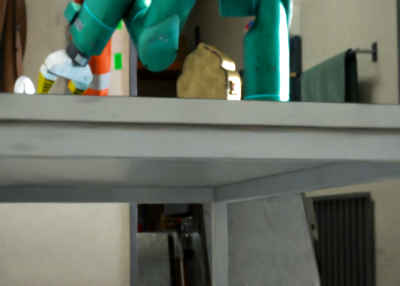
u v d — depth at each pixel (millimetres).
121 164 2236
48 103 1417
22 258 3921
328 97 5332
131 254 4020
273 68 2525
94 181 2853
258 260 4394
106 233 4012
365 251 5087
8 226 3916
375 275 5031
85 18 2369
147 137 1464
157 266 4834
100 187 3134
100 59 3873
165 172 2512
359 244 5142
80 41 2379
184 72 2344
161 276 4808
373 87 5075
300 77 5826
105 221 4015
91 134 1441
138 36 2322
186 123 1473
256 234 4464
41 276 3935
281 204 4572
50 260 3948
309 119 1526
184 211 6136
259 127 1513
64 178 2704
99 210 4011
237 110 1495
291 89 6108
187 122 1472
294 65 6125
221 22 8017
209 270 4330
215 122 1484
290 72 6344
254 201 4557
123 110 1446
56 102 1420
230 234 4442
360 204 5141
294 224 4525
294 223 4528
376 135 1566
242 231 4461
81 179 2755
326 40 5729
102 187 3136
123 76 4074
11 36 3814
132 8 2381
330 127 1542
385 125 1561
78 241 3982
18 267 3915
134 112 1451
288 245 4460
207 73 2301
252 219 4503
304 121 1523
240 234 4451
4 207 3917
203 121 1479
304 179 2454
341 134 1550
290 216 4545
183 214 6236
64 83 4010
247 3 2557
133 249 4024
